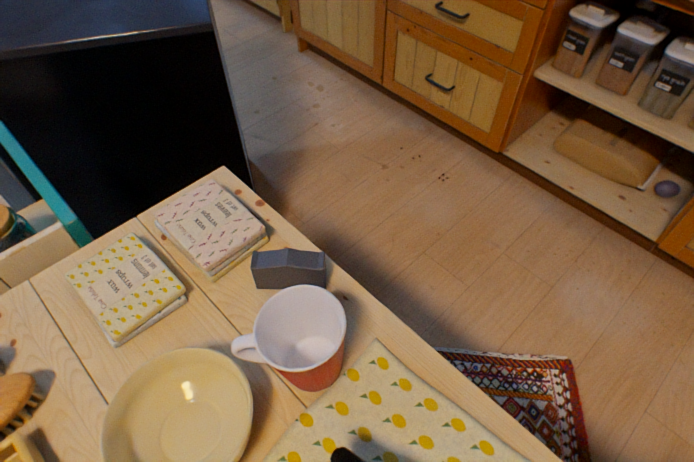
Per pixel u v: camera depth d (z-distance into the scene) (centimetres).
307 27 216.8
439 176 180.7
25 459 43.6
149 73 94.7
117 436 44.7
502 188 177.0
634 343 137.7
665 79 127.9
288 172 181.4
